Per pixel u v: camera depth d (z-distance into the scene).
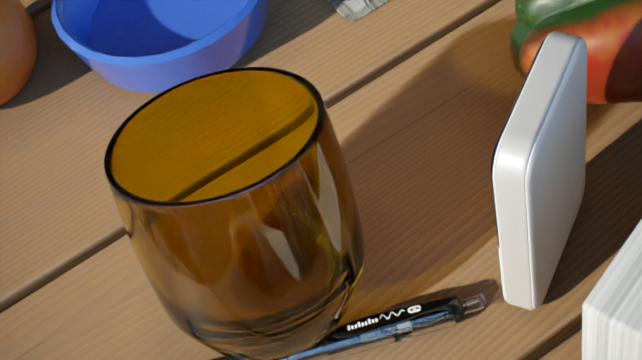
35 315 0.446
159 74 0.484
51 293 0.451
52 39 0.540
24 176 0.491
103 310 0.441
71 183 0.483
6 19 0.493
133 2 0.534
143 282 0.446
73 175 0.486
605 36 0.403
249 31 0.494
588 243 0.420
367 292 0.425
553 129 0.347
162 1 0.530
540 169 0.344
